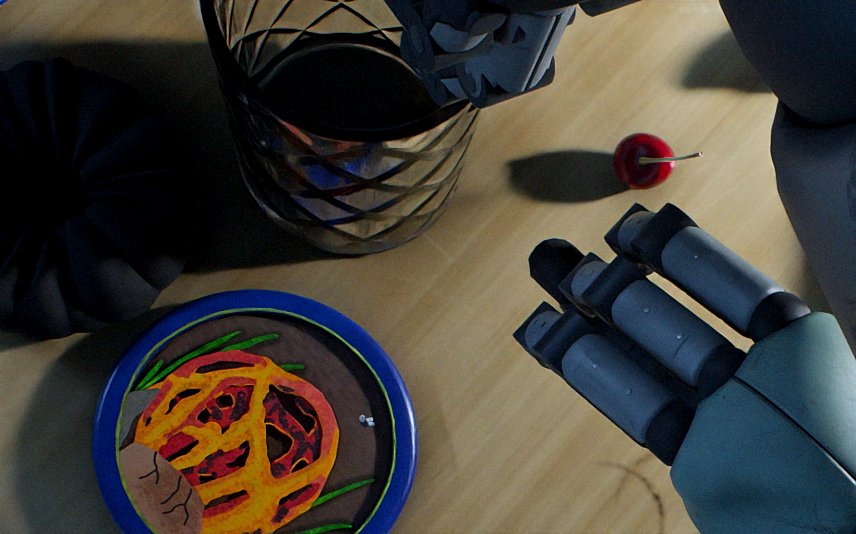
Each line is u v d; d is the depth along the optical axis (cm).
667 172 56.8
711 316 59.2
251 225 54.9
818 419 37.2
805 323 38.5
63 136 50.6
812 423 37.2
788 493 37.8
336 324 54.1
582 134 58.5
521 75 34.5
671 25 59.8
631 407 39.5
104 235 50.3
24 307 49.7
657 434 38.9
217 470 52.7
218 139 54.8
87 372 53.0
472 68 34.9
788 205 20.2
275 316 53.9
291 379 53.6
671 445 38.8
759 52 19.1
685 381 39.9
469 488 56.2
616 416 39.9
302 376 54.0
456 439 56.2
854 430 37.5
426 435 55.9
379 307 55.9
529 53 33.4
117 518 51.7
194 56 54.9
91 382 53.0
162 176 51.0
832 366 37.9
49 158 51.3
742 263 40.1
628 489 57.8
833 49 17.8
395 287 56.1
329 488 53.9
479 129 57.4
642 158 56.4
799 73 18.6
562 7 30.0
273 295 53.7
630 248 43.2
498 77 34.6
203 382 52.8
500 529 56.4
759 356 38.3
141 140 50.8
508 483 56.6
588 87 58.7
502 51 33.4
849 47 17.6
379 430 54.5
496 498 56.4
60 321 50.4
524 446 56.9
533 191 57.8
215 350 53.2
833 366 37.9
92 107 50.6
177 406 52.5
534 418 57.0
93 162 50.6
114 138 50.9
